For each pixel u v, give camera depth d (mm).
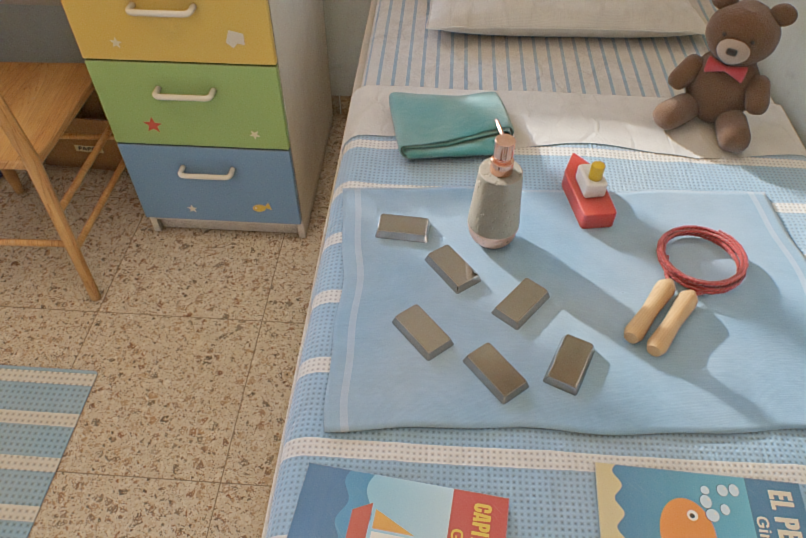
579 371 861
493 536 729
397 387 858
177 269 1670
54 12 1907
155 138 1500
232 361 1488
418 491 762
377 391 853
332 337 916
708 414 835
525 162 1173
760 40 1075
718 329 925
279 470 818
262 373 1468
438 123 1185
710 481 773
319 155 1887
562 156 1182
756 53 1092
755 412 837
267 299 1609
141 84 1393
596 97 1304
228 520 1249
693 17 1408
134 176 1592
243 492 1286
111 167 1914
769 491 765
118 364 1479
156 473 1310
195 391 1435
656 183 1140
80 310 1581
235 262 1688
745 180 1148
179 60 1344
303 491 761
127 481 1298
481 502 754
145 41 1316
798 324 931
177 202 1649
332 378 866
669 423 826
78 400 1412
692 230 1024
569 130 1228
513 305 933
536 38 1470
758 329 925
